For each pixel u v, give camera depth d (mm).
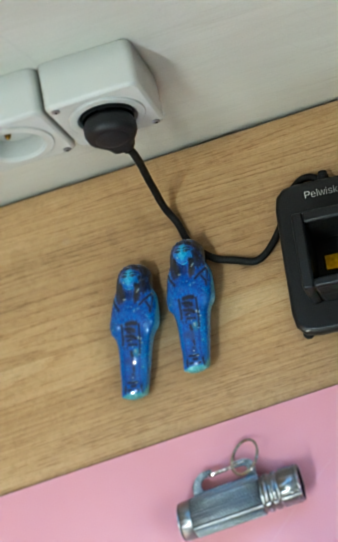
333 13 671
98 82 610
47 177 774
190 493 670
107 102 617
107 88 608
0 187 766
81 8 581
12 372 727
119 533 665
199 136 786
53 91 611
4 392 721
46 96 611
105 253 758
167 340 721
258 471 670
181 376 708
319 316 697
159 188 776
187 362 691
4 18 569
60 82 613
